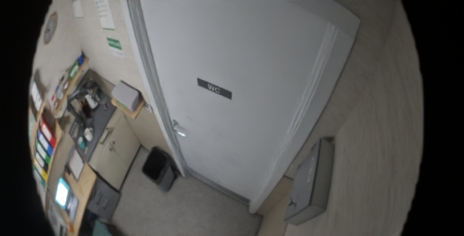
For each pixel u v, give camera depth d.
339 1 0.341
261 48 0.656
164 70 1.028
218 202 2.127
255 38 0.638
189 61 0.883
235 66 0.777
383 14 0.254
